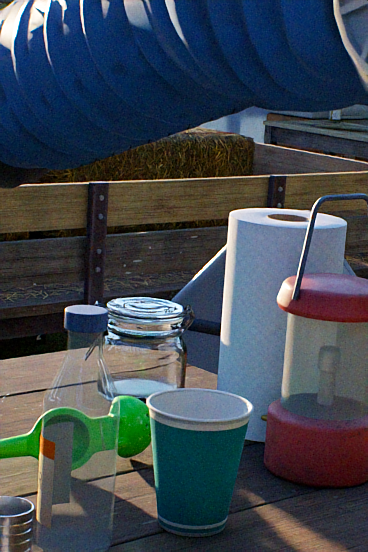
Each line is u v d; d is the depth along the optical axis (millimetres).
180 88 488
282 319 1364
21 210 3400
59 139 600
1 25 612
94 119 552
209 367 2936
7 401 1471
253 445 1386
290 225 1355
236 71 432
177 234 3772
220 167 4729
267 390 1382
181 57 466
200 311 2922
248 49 424
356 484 1284
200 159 4660
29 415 1429
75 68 530
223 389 1415
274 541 1141
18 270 3434
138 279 3900
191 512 1128
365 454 1282
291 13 386
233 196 3886
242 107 501
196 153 4656
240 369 1390
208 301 2909
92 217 3526
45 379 1563
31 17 562
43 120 583
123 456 1300
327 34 382
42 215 3447
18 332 3533
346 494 1265
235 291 1383
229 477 1132
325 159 4752
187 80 483
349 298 1237
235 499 1231
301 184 4067
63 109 564
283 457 1282
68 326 1051
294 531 1166
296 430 1268
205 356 2936
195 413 1183
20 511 966
